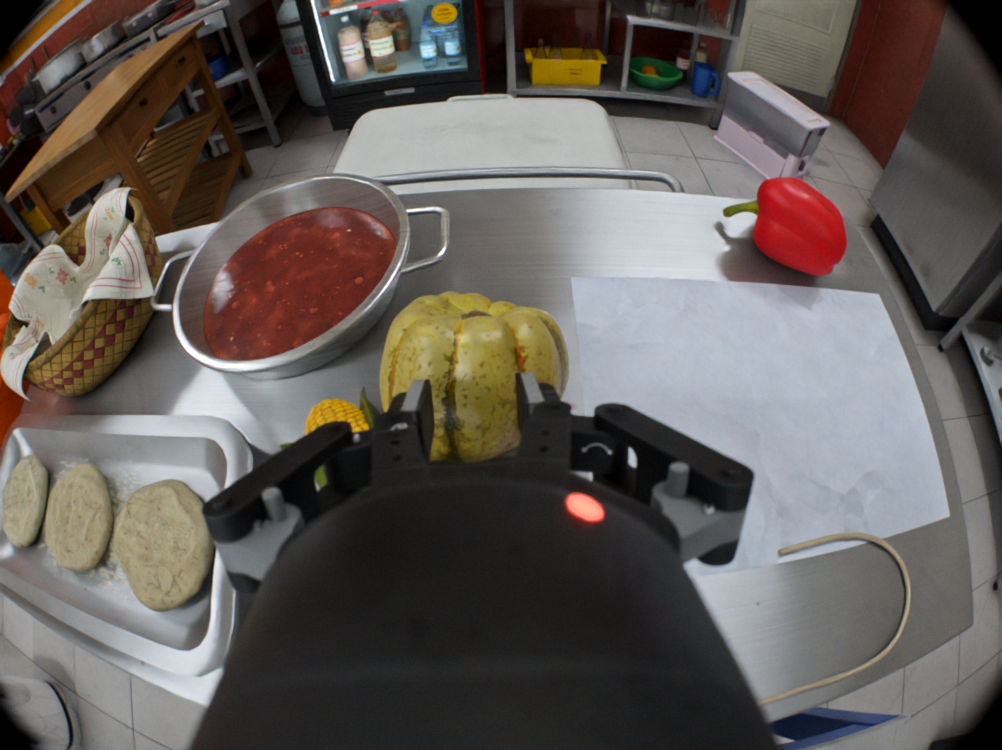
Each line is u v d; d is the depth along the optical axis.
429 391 0.183
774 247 0.306
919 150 1.058
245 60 1.529
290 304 0.322
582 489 0.101
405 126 0.674
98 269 0.361
